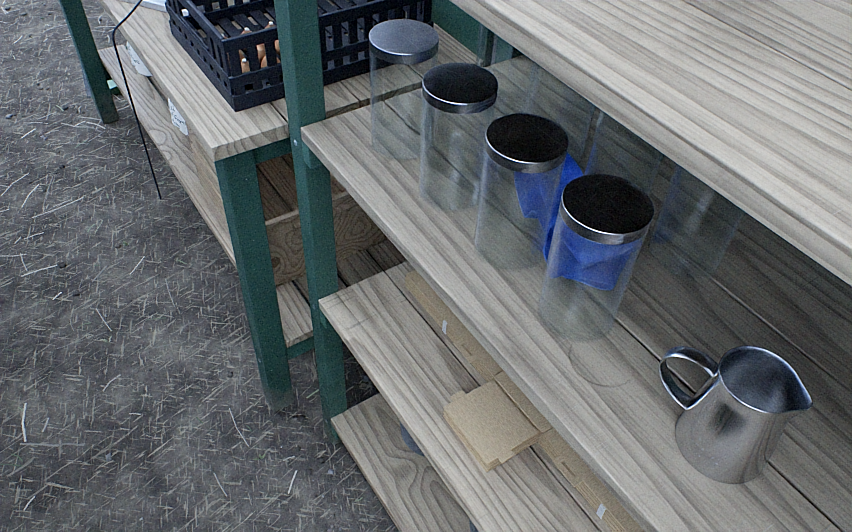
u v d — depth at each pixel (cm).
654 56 51.5
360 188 95.4
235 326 191.9
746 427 62.3
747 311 83.1
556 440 109.7
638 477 67.6
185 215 221.5
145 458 164.0
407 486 149.2
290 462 164.8
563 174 97.8
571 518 104.2
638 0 57.7
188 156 203.7
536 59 54.1
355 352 123.7
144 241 212.8
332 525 154.6
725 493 66.9
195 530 152.9
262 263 139.9
